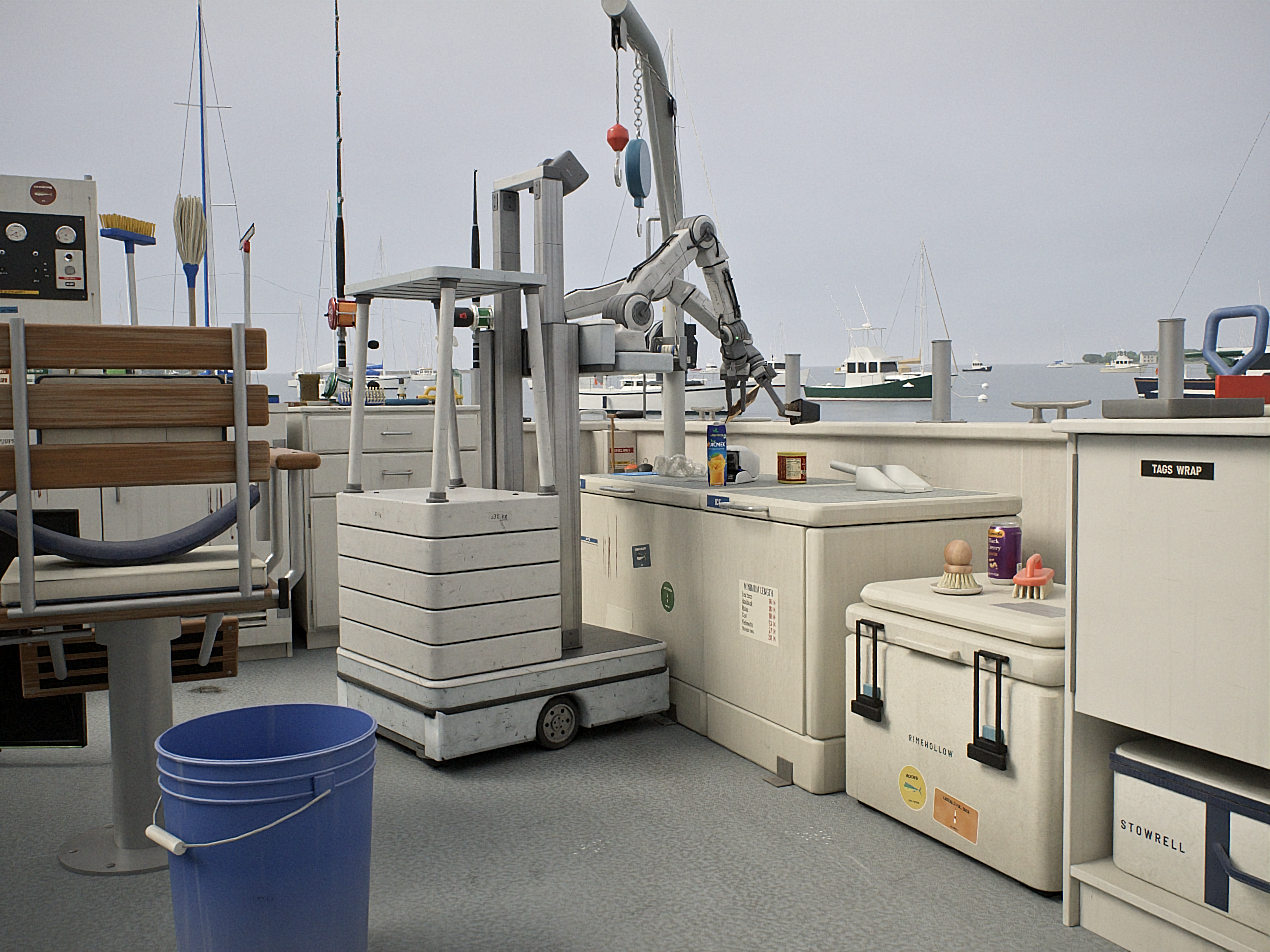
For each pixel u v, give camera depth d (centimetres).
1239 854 157.9
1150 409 169.9
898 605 222.3
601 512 340.2
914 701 215.7
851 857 208.9
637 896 193.1
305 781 151.6
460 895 194.2
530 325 270.7
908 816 218.5
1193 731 158.3
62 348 189.1
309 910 153.7
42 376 190.0
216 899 150.9
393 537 266.6
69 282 392.0
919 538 250.2
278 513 235.1
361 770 159.7
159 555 207.7
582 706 280.7
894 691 221.1
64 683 259.8
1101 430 167.1
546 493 273.7
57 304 392.5
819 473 357.6
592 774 258.4
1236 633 151.8
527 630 269.3
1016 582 213.6
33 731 267.2
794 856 209.7
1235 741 152.5
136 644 209.7
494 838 220.1
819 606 240.0
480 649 261.3
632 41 333.2
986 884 196.4
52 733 267.2
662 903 190.2
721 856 210.0
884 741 224.5
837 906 188.3
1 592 189.3
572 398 284.9
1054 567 270.5
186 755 167.5
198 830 150.5
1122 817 176.0
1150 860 171.4
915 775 216.0
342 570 289.7
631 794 244.6
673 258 299.4
